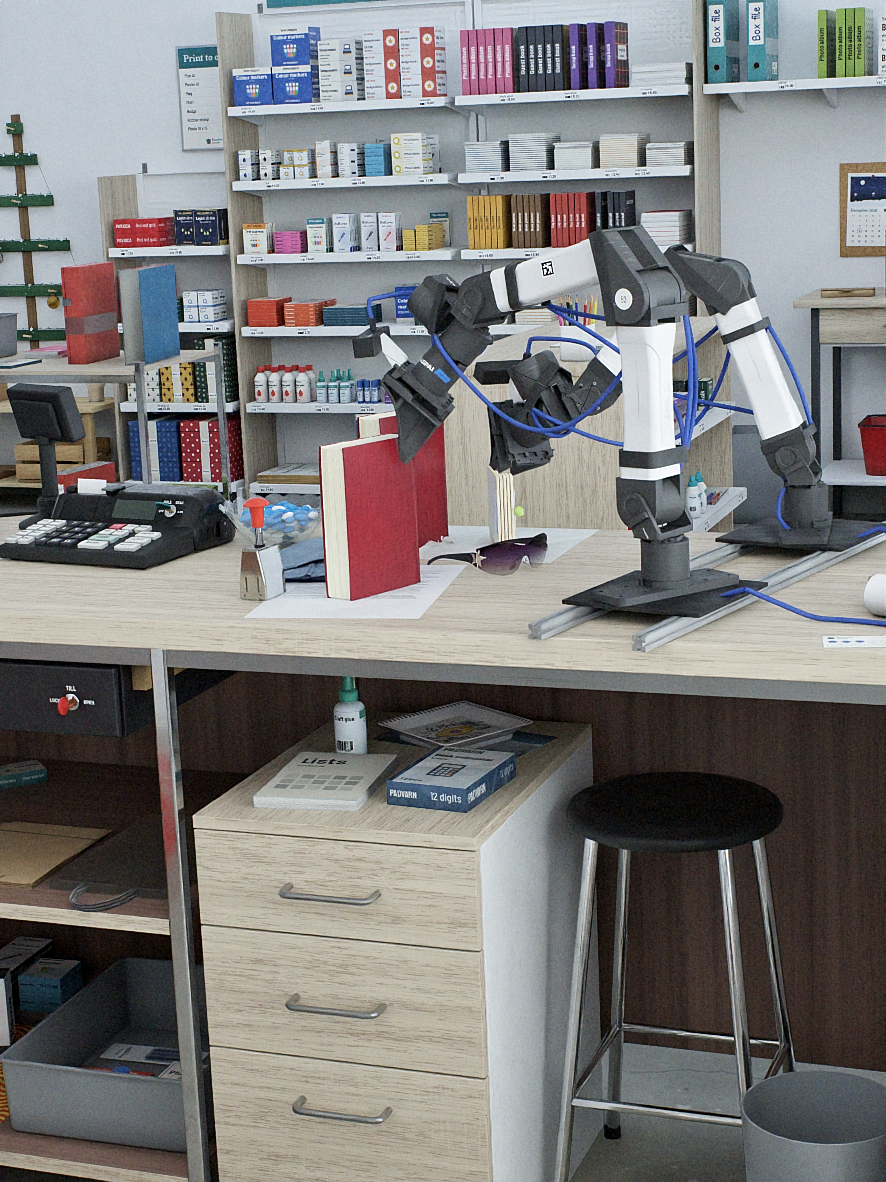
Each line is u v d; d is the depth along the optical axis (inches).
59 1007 128.90
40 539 125.79
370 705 134.94
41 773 138.80
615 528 219.91
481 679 104.01
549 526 222.39
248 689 137.77
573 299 336.79
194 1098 115.23
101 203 347.84
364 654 105.33
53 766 142.46
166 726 110.77
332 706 135.90
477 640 103.04
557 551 122.05
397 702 134.22
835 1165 104.57
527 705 131.15
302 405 342.55
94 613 111.20
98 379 272.34
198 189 355.27
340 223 334.38
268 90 333.78
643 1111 116.45
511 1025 113.29
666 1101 134.56
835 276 323.48
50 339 372.07
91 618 110.39
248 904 112.11
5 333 294.49
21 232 370.12
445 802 110.95
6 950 144.12
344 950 110.67
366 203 345.43
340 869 109.71
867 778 124.60
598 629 102.92
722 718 126.92
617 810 116.08
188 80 352.94
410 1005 110.00
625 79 320.63
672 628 99.90
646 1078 137.92
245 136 344.22
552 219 322.57
